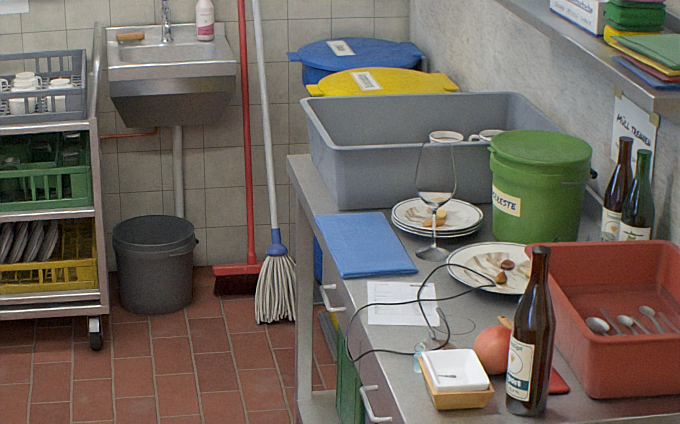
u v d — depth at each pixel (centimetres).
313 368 377.6
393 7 410.4
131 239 425.7
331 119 289.2
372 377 221.0
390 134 291.5
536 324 177.1
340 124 289.8
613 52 191.1
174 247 403.8
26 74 385.1
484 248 237.7
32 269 390.6
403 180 259.6
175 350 391.5
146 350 392.2
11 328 409.7
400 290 226.0
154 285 408.5
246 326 404.7
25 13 403.9
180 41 405.4
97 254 378.3
